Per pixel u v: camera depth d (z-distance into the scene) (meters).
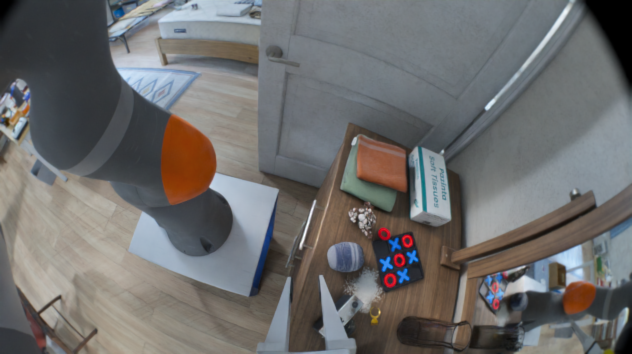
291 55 0.703
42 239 1.060
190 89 1.791
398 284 0.539
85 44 0.075
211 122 1.674
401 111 0.816
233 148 1.611
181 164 0.308
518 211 0.412
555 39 0.166
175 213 0.491
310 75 0.773
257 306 1.260
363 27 0.533
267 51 0.694
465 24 0.373
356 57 0.647
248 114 1.747
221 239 0.685
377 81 0.715
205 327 1.163
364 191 0.590
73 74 0.083
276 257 1.381
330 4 0.483
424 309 0.529
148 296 1.160
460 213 0.661
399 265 0.559
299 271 0.778
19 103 0.655
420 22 0.443
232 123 1.694
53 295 0.942
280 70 0.778
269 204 0.777
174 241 0.625
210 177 0.397
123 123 0.184
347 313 0.438
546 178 0.316
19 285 0.810
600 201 0.130
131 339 1.027
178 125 0.295
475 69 0.500
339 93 0.829
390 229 0.599
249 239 0.725
